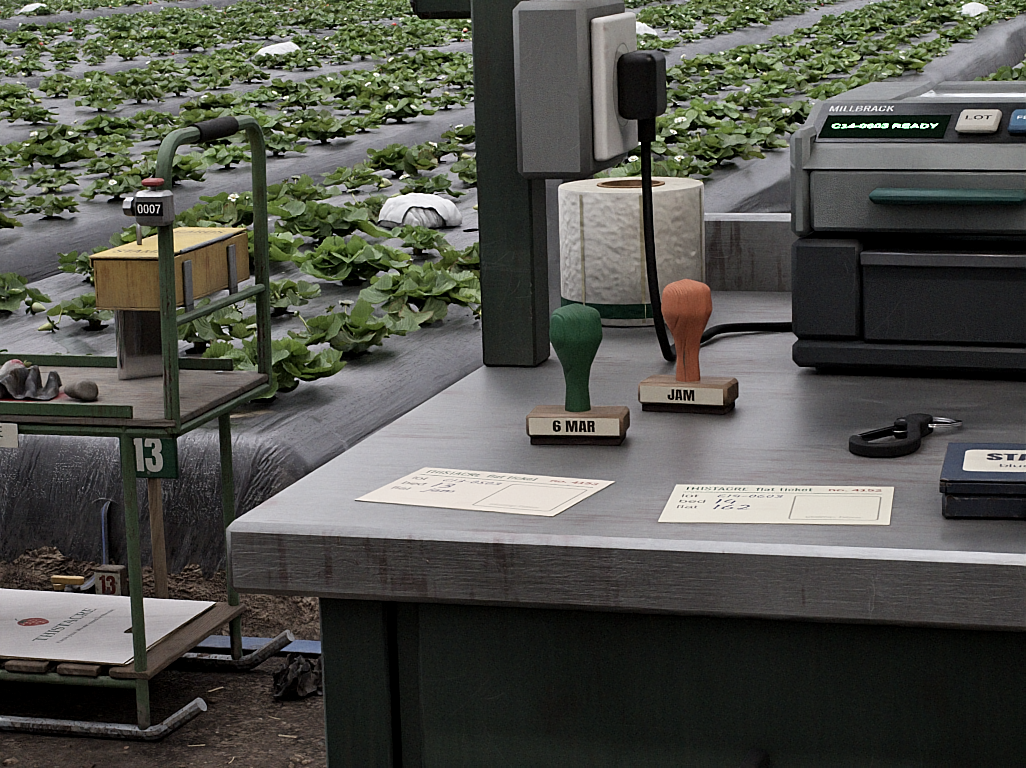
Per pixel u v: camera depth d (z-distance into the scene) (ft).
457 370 15.982
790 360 5.004
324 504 3.902
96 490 13.577
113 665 12.708
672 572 3.613
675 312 4.477
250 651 12.878
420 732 3.939
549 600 3.675
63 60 50.705
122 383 12.025
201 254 11.490
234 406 11.775
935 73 40.842
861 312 4.779
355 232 22.020
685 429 4.376
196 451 13.477
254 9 72.333
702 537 3.623
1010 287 4.665
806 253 4.783
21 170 28.593
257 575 3.803
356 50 48.421
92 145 29.815
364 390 14.756
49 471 13.679
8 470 13.745
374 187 25.613
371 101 35.173
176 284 11.228
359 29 54.743
